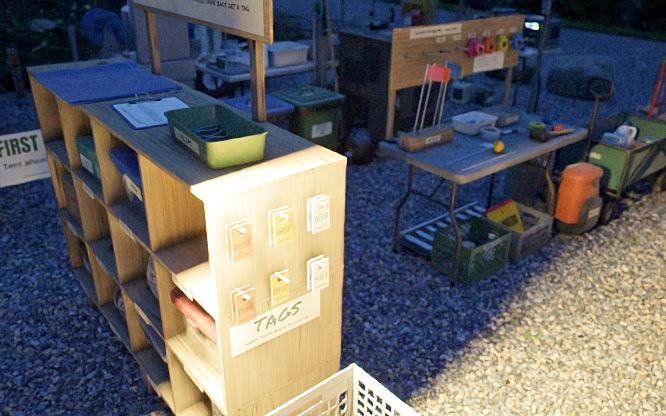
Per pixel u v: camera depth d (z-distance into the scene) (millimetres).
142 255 2130
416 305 2968
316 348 1715
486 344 2701
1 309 2857
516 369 2560
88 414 2261
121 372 2478
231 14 1690
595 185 3572
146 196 1609
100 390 2372
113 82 2162
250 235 1330
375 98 4784
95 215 2375
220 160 1396
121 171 1763
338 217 1569
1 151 3138
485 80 7696
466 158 2919
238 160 1428
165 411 2287
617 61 9173
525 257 3458
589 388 2454
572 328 2841
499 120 3407
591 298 3075
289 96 4412
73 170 2241
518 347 2692
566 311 2967
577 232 3682
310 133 4417
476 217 3421
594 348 2708
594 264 3407
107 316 2477
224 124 1653
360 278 3196
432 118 5151
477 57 3344
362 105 4944
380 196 4214
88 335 2702
